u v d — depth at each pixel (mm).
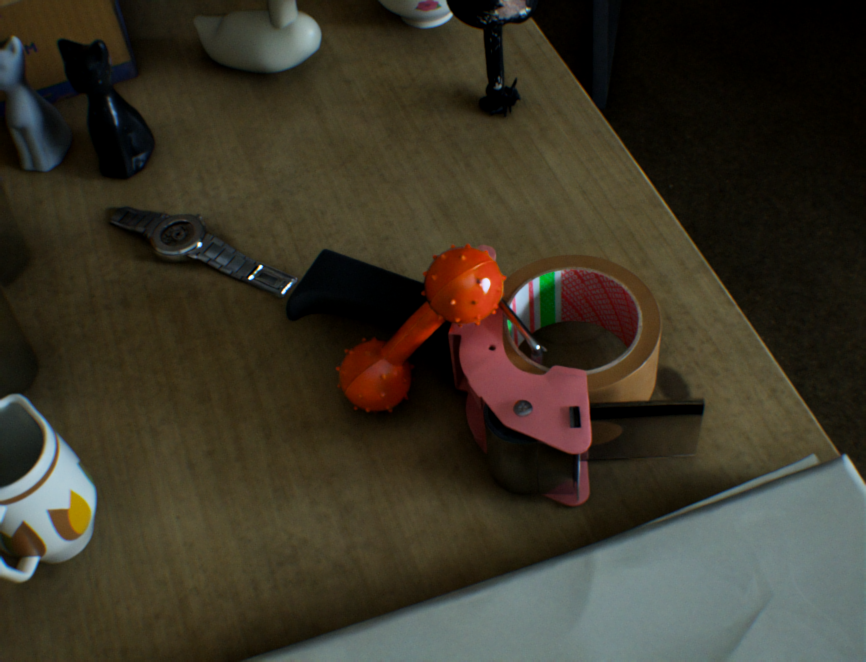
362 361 674
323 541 653
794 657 558
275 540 656
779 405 684
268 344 746
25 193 857
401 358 672
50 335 766
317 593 633
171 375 736
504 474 645
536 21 2159
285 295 770
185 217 809
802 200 1819
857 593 576
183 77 927
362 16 957
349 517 661
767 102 1969
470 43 922
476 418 691
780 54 2048
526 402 625
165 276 790
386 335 742
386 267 779
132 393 730
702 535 605
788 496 614
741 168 1873
